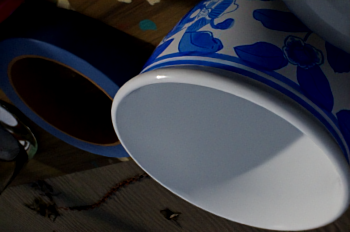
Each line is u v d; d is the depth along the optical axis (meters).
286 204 0.219
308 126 0.159
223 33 0.177
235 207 0.229
